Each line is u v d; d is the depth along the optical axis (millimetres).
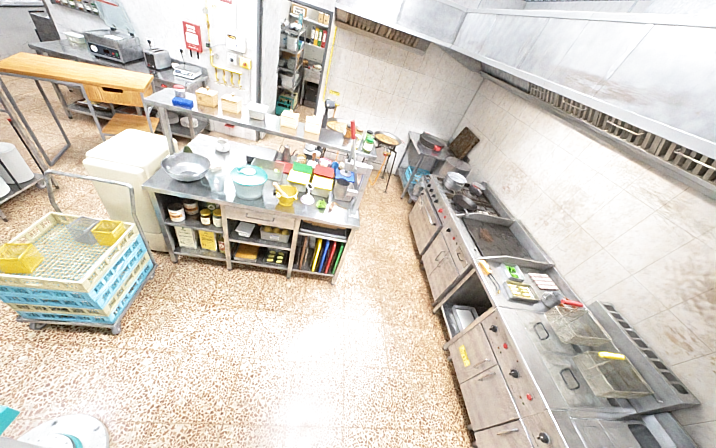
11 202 2280
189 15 3165
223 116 1645
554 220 2267
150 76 2777
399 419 1846
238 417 1614
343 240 2101
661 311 1513
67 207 2395
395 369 2104
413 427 1832
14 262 1341
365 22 3087
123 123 2845
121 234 1676
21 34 3929
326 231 2119
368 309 2459
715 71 788
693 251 1434
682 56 870
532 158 2623
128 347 1728
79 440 1332
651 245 1610
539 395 1367
